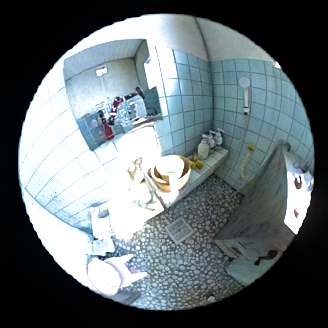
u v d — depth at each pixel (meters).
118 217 0.377
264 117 0.266
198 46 0.208
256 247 0.086
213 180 0.913
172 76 0.312
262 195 0.233
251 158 0.483
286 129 0.144
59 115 0.132
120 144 0.372
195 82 0.389
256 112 0.303
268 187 0.208
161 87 0.327
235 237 0.197
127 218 0.372
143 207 0.395
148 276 0.260
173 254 0.422
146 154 0.482
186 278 0.228
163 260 0.386
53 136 0.143
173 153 0.594
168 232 0.582
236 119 0.470
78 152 0.259
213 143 0.609
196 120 0.559
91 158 0.312
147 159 0.502
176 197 0.466
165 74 0.292
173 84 0.343
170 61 0.251
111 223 0.345
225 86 0.383
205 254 0.369
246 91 0.243
